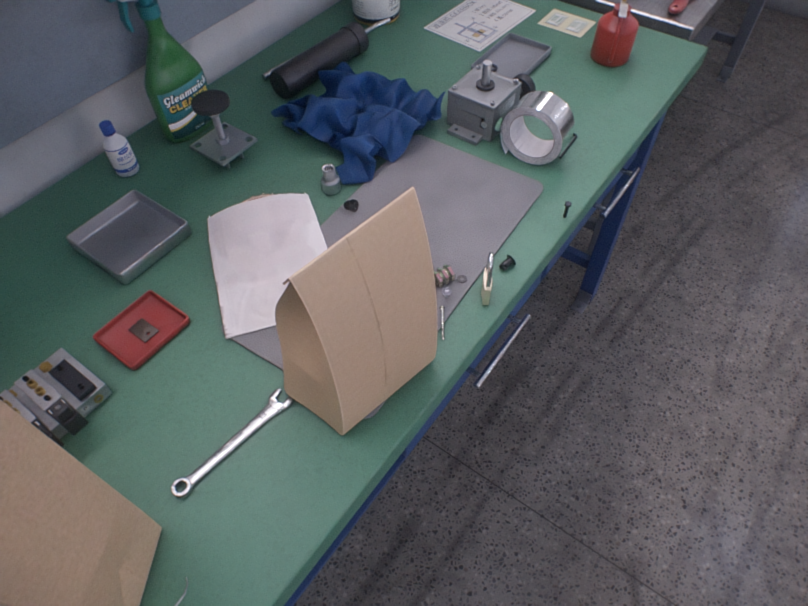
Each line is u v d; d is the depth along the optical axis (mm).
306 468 689
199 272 871
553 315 1815
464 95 1001
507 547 1414
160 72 952
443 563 1396
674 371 1690
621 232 2015
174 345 795
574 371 1697
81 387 718
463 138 1035
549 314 1818
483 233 900
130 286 858
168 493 675
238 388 754
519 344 1755
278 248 845
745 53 2648
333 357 579
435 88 1134
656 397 1642
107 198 970
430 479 1517
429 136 1048
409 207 574
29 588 440
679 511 1456
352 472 685
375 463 691
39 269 881
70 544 480
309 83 1124
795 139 2287
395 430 716
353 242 541
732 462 1527
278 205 869
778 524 1432
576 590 1355
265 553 634
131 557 591
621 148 1018
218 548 638
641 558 1393
